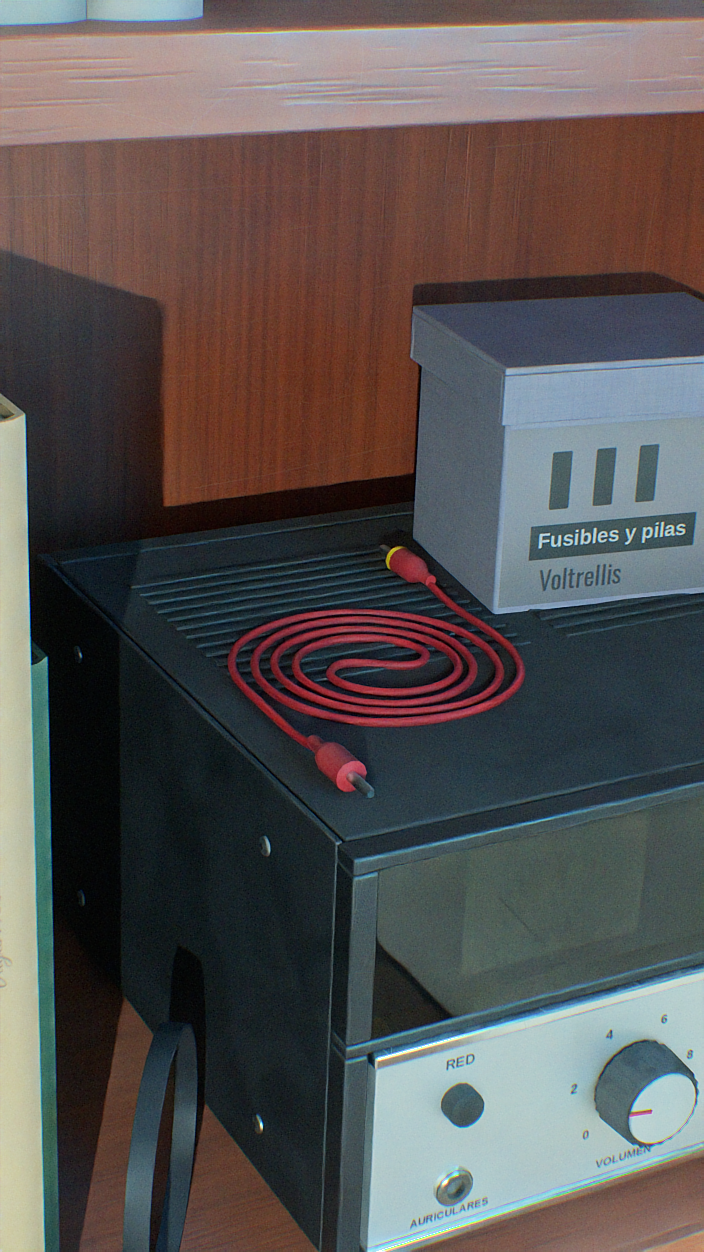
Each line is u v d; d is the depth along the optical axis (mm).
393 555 849
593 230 1044
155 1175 755
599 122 1022
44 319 925
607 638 801
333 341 997
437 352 836
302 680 749
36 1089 593
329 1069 675
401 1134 686
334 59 509
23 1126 591
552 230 1032
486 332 821
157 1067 663
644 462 815
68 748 860
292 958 688
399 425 1032
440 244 1005
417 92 523
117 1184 749
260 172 948
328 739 711
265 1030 718
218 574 845
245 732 714
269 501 1013
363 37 511
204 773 732
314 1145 695
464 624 809
